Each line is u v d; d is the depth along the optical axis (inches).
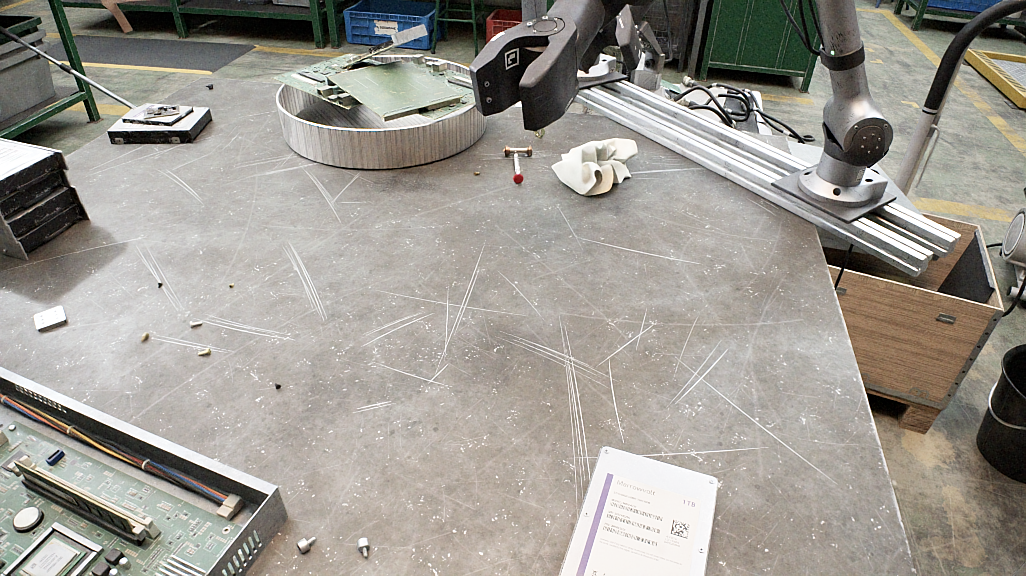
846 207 35.71
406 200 37.76
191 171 40.11
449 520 21.10
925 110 84.81
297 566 19.61
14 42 109.58
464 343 28.02
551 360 27.32
